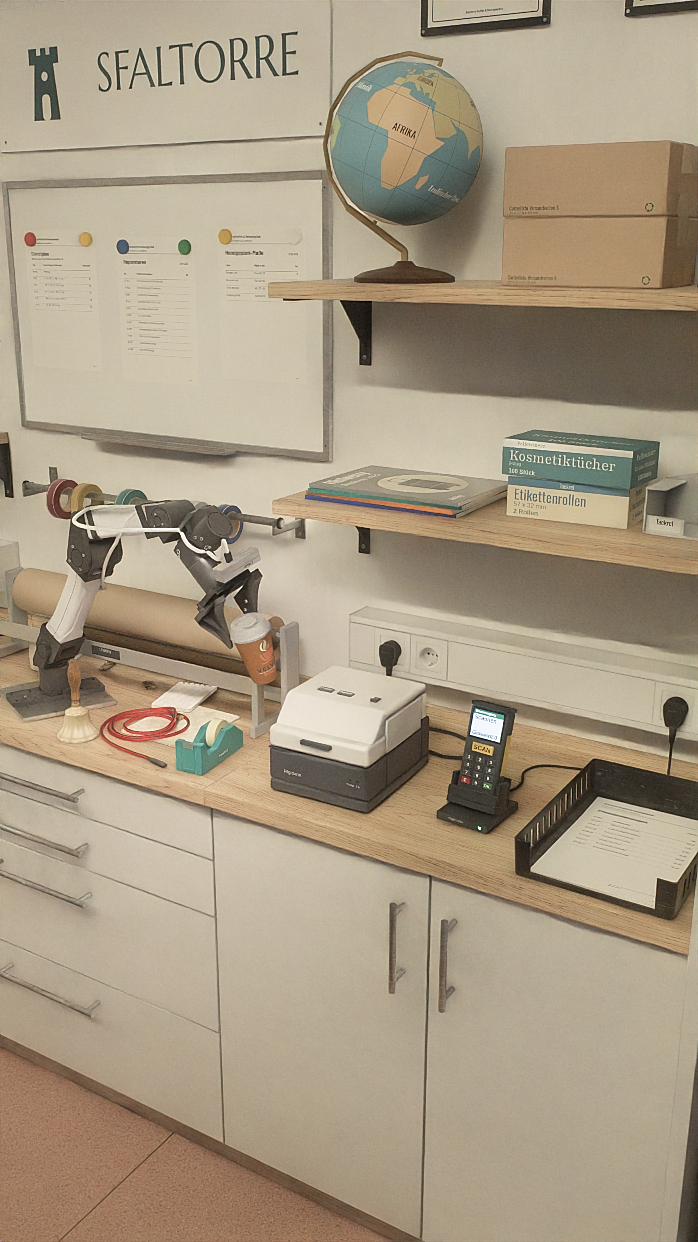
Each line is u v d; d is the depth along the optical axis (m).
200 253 2.375
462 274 2.101
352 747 1.992
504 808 1.994
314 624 2.480
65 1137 2.536
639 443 1.891
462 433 2.182
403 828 1.973
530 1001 1.877
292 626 2.373
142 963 2.366
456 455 2.200
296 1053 2.195
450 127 1.822
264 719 2.341
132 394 2.568
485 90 1.993
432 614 2.318
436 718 2.357
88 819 2.342
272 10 2.152
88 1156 2.483
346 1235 2.286
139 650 2.755
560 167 1.722
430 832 1.960
